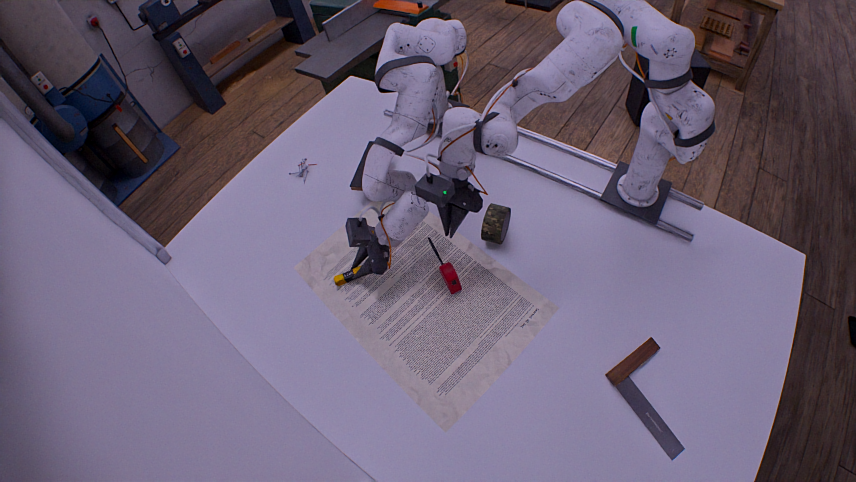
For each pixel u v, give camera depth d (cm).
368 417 84.9
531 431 78.1
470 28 341.7
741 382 74.1
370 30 190.2
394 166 128.4
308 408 87.7
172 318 71.4
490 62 303.4
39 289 31.1
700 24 278.4
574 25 60.1
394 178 87.2
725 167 211.7
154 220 262.1
